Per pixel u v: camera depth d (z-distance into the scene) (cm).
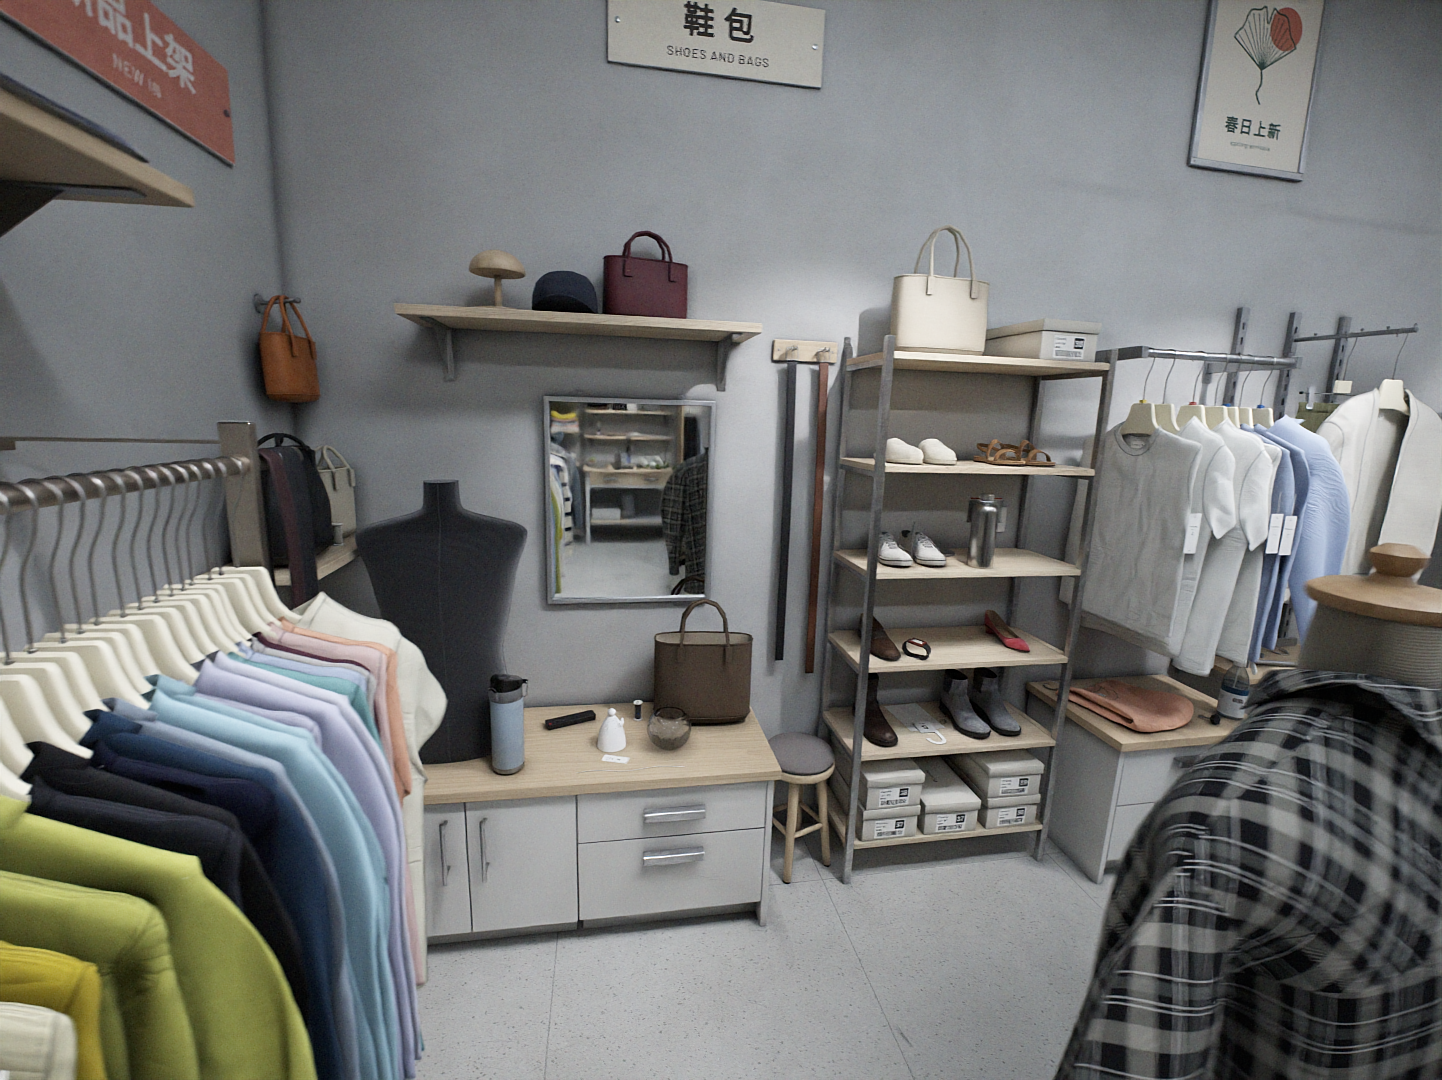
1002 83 182.3
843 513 199.3
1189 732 187.9
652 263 166.2
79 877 44.3
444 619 152.3
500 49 158.7
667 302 169.1
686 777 158.0
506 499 180.4
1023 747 191.2
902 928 173.1
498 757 154.5
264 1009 50.1
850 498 198.8
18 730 50.7
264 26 149.0
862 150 179.1
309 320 163.0
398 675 91.7
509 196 165.6
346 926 68.4
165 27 113.8
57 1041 33.4
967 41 178.3
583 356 176.7
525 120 162.9
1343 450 183.9
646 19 162.1
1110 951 52.4
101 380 102.0
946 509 205.4
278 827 58.9
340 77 153.8
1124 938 51.5
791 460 189.2
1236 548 165.9
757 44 167.9
